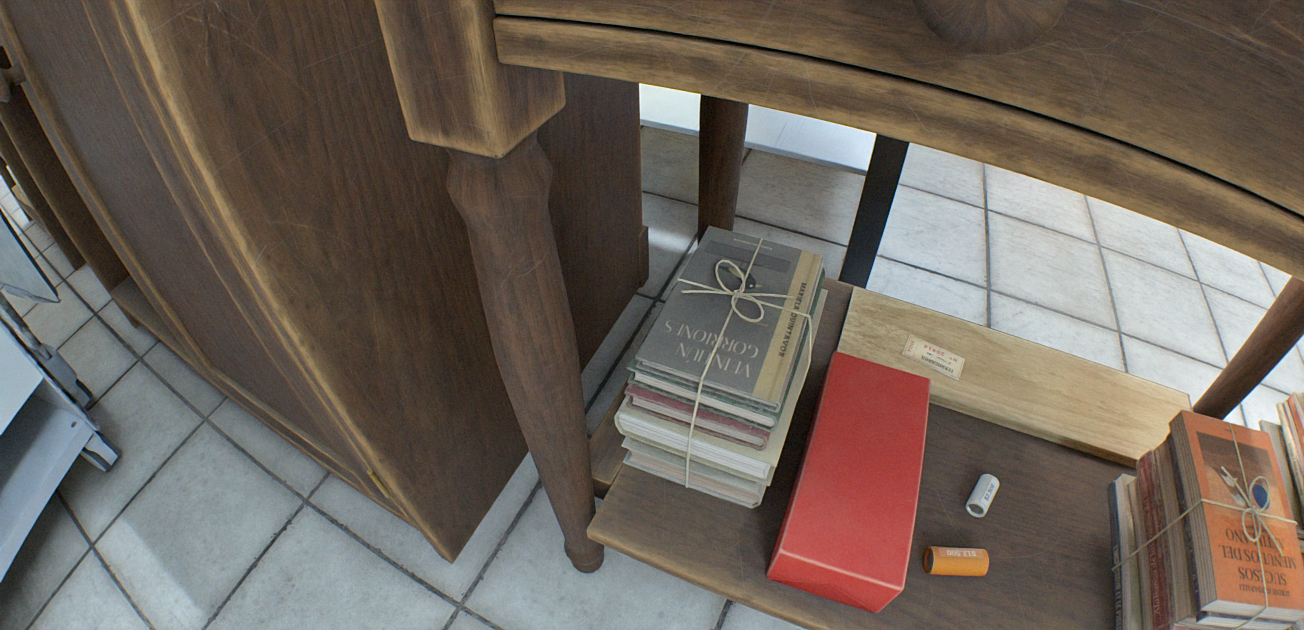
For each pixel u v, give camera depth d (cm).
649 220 113.3
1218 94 10.5
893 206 115.4
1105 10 11.2
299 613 59.4
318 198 34.9
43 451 60.8
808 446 49.5
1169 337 85.3
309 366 38.2
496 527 68.9
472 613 60.8
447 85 22.4
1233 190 11.7
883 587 39.9
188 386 85.0
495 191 26.6
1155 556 37.1
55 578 57.4
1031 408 55.7
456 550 65.2
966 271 100.3
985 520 48.8
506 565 65.2
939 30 11.4
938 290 96.9
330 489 72.2
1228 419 70.8
